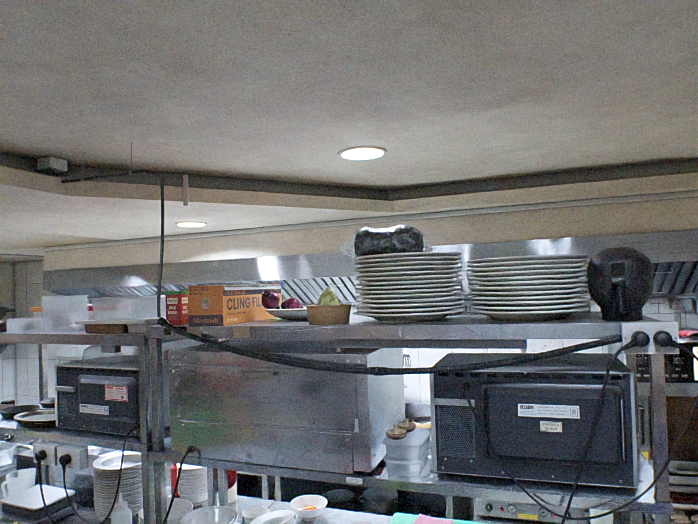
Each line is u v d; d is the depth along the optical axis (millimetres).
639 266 1223
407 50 1159
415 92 1420
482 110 1586
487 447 1330
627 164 2403
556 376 1332
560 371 1301
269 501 2313
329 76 1291
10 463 2814
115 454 2290
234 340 1997
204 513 1818
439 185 2783
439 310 1457
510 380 1348
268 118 1594
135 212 2413
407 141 1909
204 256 3344
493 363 1285
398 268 1433
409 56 1191
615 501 1196
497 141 1946
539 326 1277
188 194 2188
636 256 1235
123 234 3274
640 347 1160
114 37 1040
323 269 3015
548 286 1300
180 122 1595
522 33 1090
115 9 935
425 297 1450
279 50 1137
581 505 1224
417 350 3696
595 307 3272
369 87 1373
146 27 1008
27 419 2041
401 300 1425
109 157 1962
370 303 1521
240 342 1913
